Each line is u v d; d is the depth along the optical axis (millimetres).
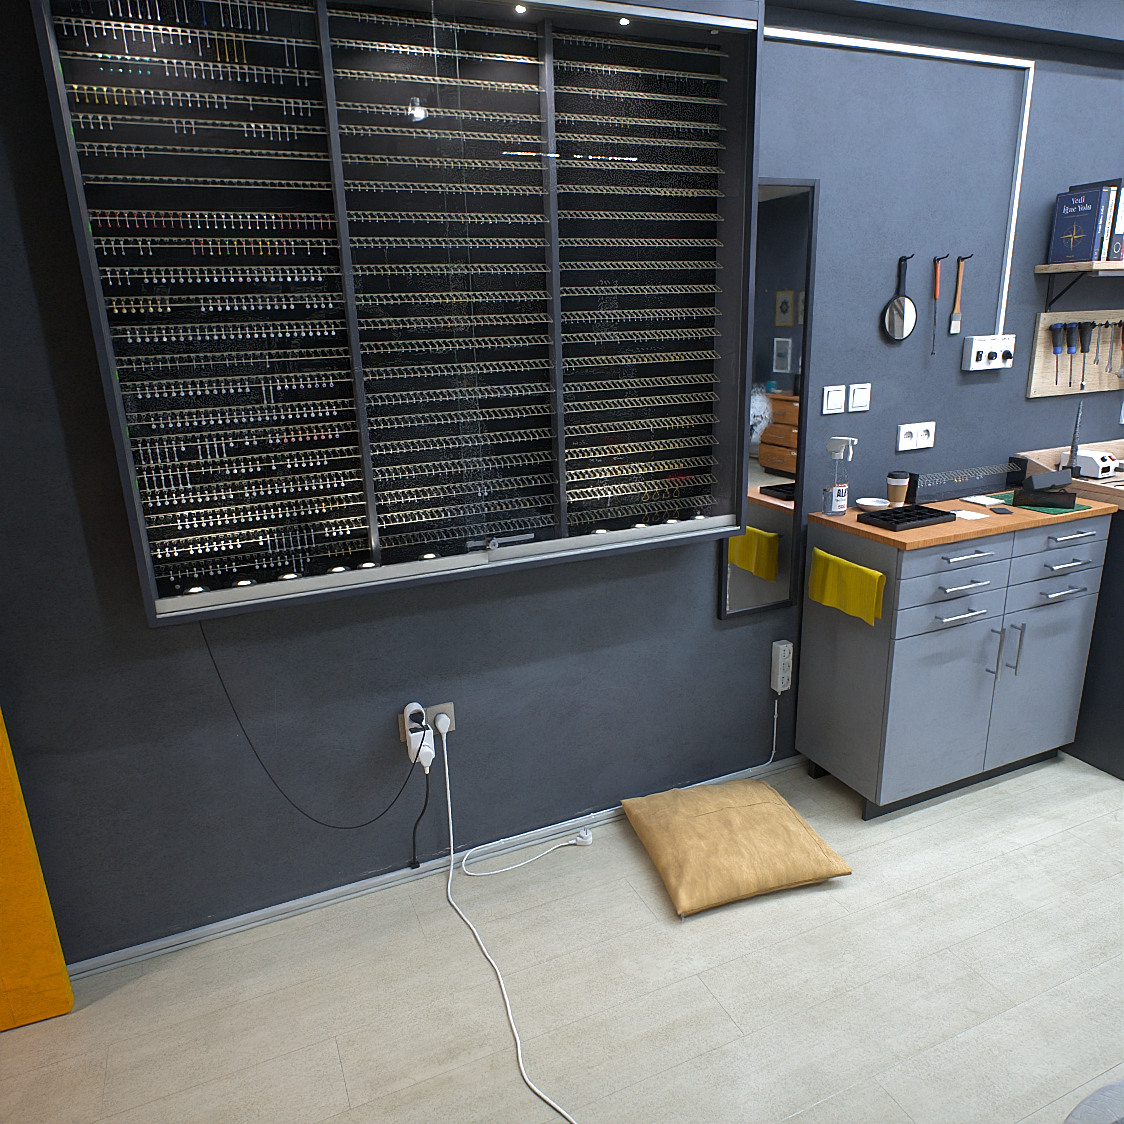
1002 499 2618
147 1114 1641
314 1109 1639
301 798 2123
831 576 2409
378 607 2076
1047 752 2793
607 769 2501
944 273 2542
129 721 1902
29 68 1534
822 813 2546
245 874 2114
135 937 2038
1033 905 2129
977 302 2626
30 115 1552
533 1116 1610
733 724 2663
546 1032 1798
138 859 1992
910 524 2308
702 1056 1728
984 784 2672
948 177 2455
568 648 2335
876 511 2442
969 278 2588
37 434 1686
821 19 2158
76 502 1746
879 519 2387
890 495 2569
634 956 2003
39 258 1613
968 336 2648
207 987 1952
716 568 2475
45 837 1892
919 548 2226
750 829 2277
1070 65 2534
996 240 2593
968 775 2568
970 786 2663
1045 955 1965
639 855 2377
